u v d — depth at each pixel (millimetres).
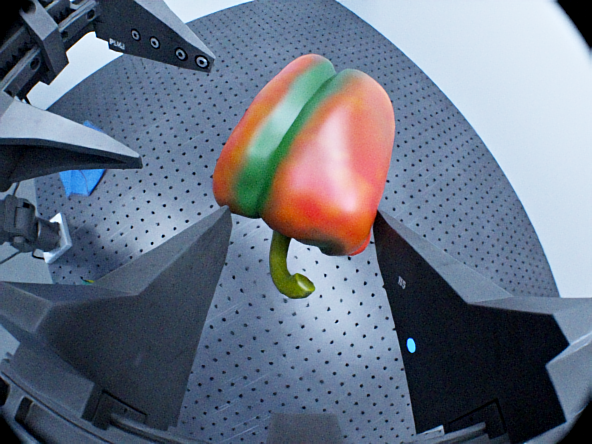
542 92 279
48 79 72
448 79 478
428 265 58
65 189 392
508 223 440
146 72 477
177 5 462
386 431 328
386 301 386
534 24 206
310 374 351
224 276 381
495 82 369
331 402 341
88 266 364
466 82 437
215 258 83
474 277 51
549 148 324
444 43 419
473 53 372
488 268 411
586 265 309
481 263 413
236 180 87
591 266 294
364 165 77
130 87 463
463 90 459
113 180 406
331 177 74
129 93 458
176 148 428
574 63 179
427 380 54
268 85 89
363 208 80
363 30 555
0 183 59
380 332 373
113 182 405
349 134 76
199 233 72
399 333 73
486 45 331
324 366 356
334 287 388
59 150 72
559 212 356
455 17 346
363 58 520
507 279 408
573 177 292
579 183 282
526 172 409
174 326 59
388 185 436
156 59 98
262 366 350
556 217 369
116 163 74
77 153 73
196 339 72
